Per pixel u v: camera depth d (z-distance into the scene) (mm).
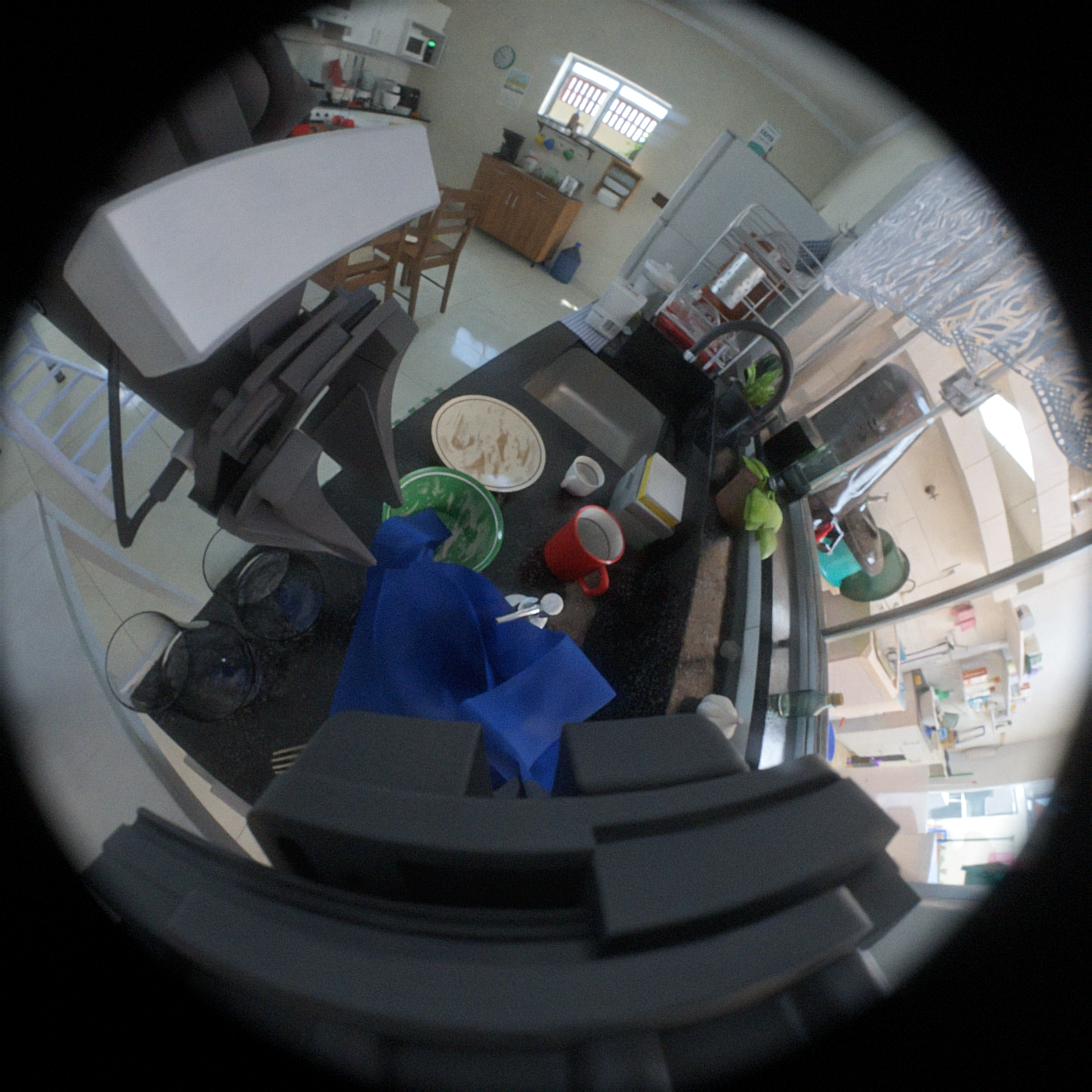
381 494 190
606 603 493
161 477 70
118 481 55
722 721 291
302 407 79
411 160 53
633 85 1562
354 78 1472
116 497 56
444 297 1896
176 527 848
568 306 2946
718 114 1489
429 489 390
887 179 633
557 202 2380
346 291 98
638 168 2143
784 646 382
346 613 324
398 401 1542
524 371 638
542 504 514
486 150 2406
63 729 125
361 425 140
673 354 836
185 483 911
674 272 1340
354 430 144
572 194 2339
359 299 95
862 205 769
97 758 139
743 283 598
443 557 393
